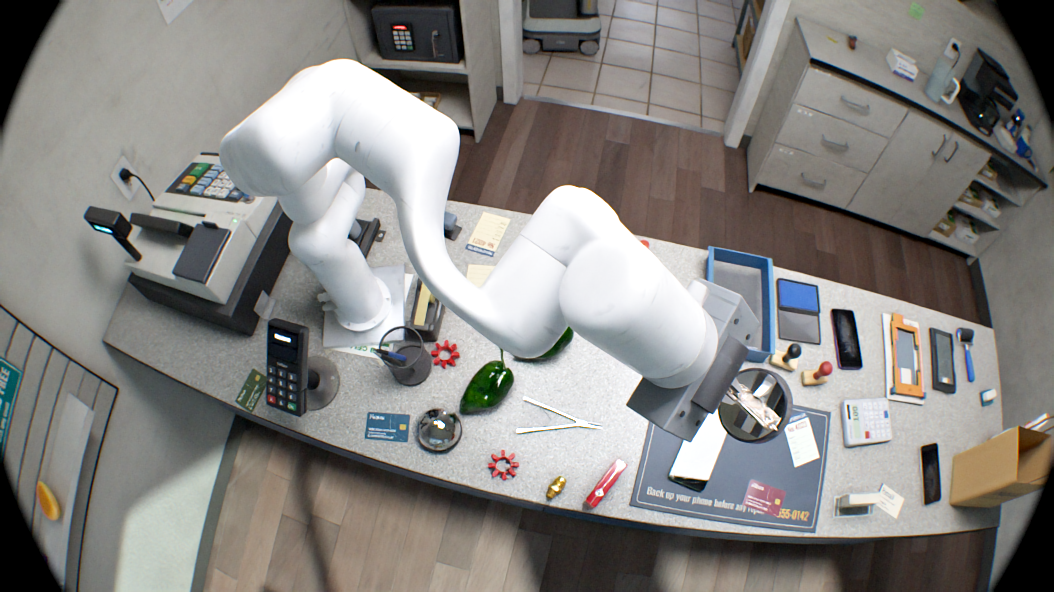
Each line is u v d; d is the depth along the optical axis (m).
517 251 0.389
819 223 2.259
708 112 2.609
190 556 1.404
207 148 1.323
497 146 2.470
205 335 1.005
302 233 0.735
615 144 2.474
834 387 0.935
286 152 0.377
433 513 1.682
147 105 1.000
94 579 0.848
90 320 0.944
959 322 0.993
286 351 0.819
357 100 0.394
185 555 1.373
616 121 2.555
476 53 2.081
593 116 2.572
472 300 0.387
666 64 2.813
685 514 0.832
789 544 1.572
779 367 0.962
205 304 0.924
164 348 0.987
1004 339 1.710
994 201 1.804
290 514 1.655
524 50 2.813
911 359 0.941
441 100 2.493
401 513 1.679
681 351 0.360
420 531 1.650
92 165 0.856
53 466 0.743
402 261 1.087
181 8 0.975
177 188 0.998
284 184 0.398
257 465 1.740
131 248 0.873
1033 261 1.497
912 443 0.858
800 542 1.417
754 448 0.883
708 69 2.807
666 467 0.875
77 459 0.752
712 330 0.392
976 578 1.307
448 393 0.951
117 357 1.067
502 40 2.247
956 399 0.894
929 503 0.777
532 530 1.655
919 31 1.435
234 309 0.920
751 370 0.587
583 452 0.897
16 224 0.626
